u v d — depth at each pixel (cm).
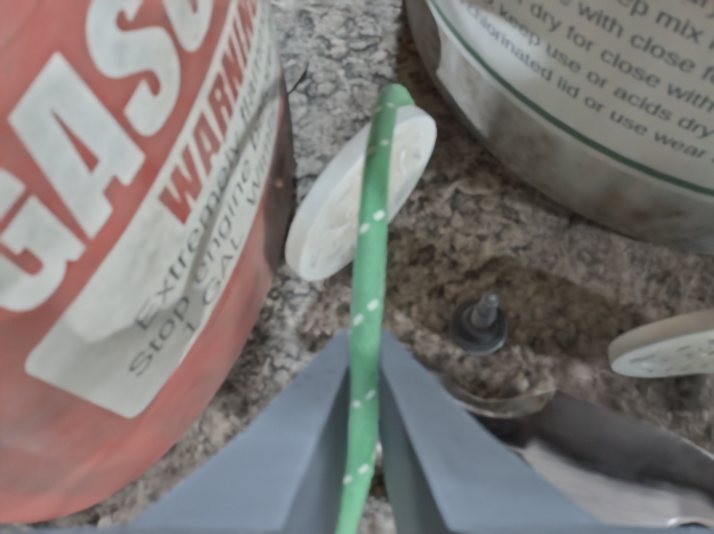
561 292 20.8
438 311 20.7
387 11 24.7
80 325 10.7
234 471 8.0
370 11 24.8
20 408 10.6
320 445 9.0
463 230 21.6
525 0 15.0
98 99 8.6
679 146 15.7
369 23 24.6
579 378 19.8
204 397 18.0
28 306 9.2
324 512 9.7
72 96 8.1
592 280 20.9
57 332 10.2
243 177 15.0
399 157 18.8
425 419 9.2
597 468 16.5
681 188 17.3
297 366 20.1
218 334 16.8
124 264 11.0
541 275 21.0
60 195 8.7
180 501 7.4
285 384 19.9
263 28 15.2
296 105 23.4
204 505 7.4
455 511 7.3
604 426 16.9
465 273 21.1
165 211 11.6
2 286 8.5
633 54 13.8
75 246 9.5
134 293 11.8
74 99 8.2
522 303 20.7
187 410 17.4
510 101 18.8
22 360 9.8
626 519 16.0
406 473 9.3
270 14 16.9
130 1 8.6
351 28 24.5
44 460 12.8
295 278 21.1
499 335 20.1
